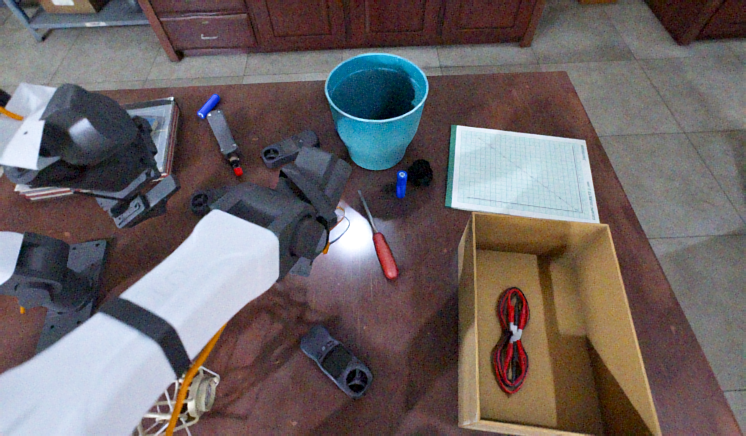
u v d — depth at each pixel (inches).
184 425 19.14
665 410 20.85
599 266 22.18
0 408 6.91
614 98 83.70
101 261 26.10
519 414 20.74
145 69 92.97
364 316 24.06
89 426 7.12
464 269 23.25
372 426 20.77
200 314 9.71
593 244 23.09
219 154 31.62
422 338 23.25
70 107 13.47
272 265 11.97
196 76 91.04
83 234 27.77
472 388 18.15
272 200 12.90
